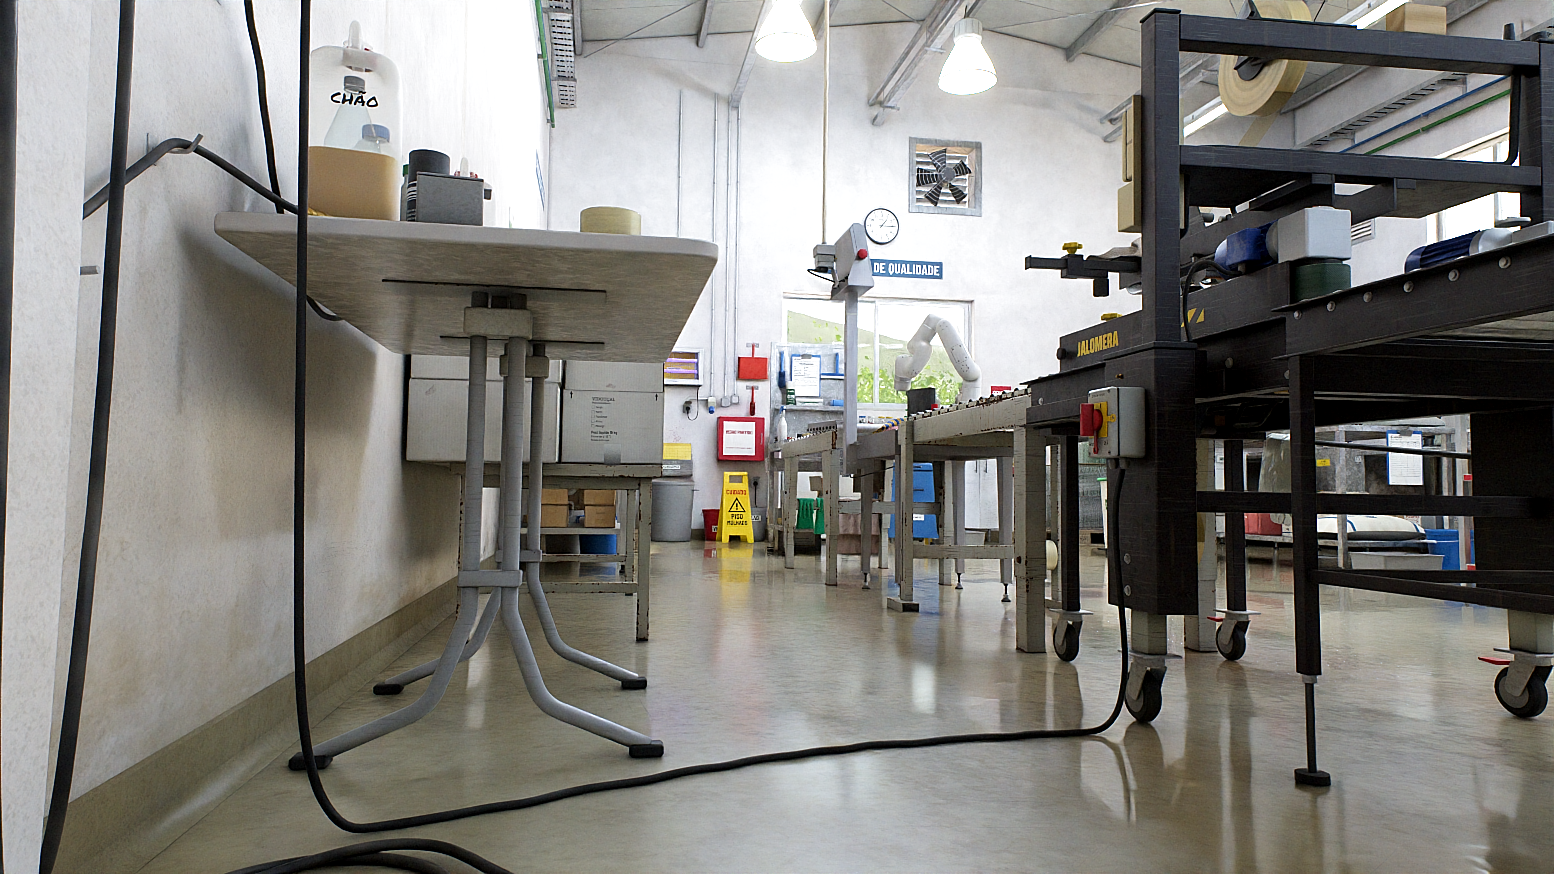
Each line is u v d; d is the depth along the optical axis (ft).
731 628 10.200
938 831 4.130
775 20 21.559
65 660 3.337
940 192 32.096
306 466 5.934
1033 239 32.264
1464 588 4.145
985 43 32.408
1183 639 9.958
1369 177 6.370
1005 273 32.035
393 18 8.080
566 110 30.033
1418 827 4.347
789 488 18.545
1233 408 7.729
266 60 5.121
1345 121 30.682
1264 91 7.190
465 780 4.768
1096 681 7.575
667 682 7.257
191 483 4.291
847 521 18.969
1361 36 6.403
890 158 31.632
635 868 3.680
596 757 5.195
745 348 30.487
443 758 5.154
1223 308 6.321
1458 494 14.881
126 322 3.685
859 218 31.343
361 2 7.042
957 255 31.804
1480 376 5.590
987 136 32.219
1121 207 6.428
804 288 30.910
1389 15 6.576
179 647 4.222
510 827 4.112
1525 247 3.951
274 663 5.456
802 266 30.943
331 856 3.639
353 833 4.036
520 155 20.062
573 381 9.344
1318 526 20.263
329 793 4.560
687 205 30.463
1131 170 6.372
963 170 32.169
